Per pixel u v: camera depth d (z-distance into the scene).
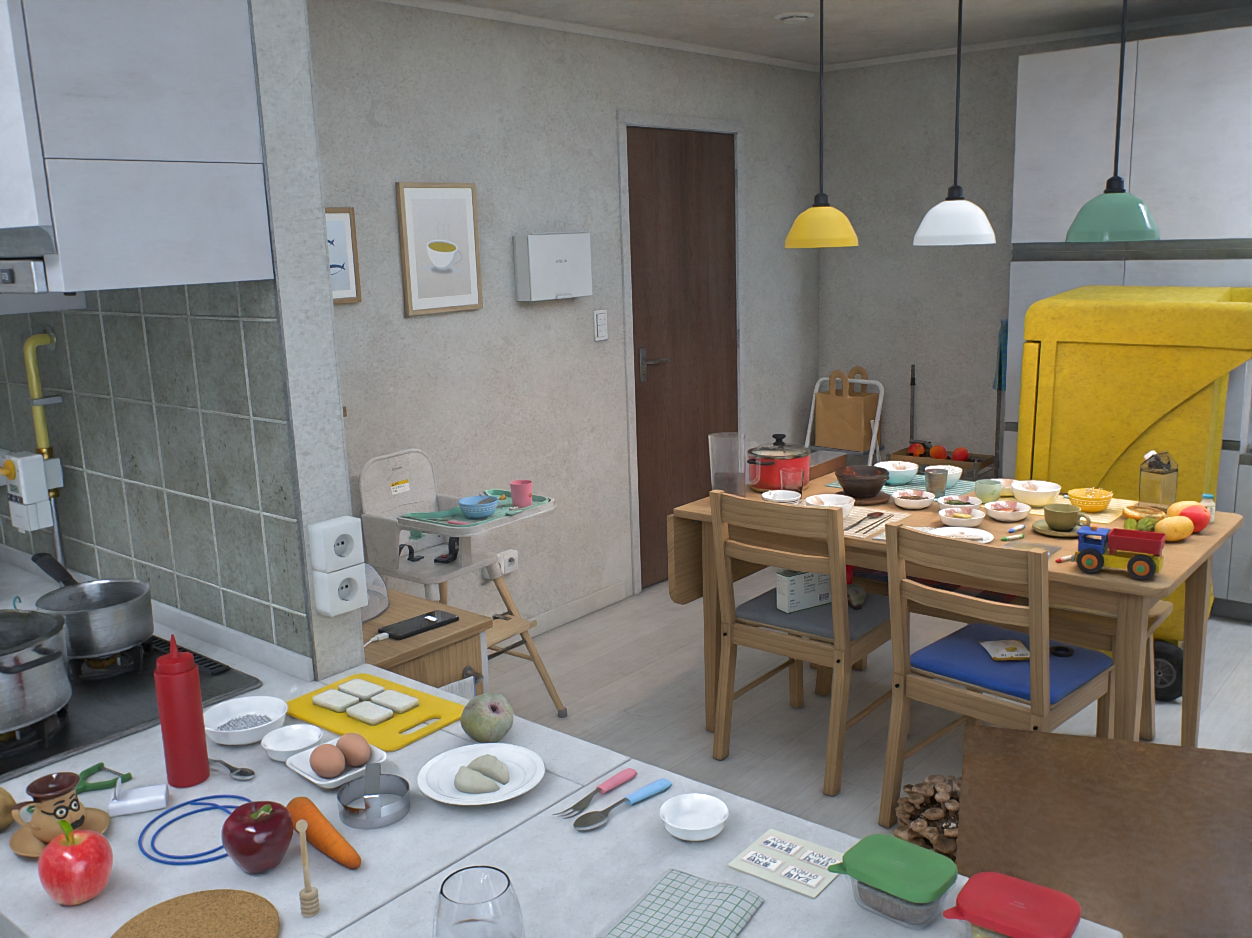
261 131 1.663
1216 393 3.872
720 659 3.345
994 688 2.757
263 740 1.575
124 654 1.961
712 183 5.034
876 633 3.233
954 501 3.275
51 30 1.426
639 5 3.931
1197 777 2.268
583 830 1.357
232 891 1.238
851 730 3.525
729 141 5.097
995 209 5.169
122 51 1.497
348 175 3.548
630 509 4.831
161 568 2.133
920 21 4.446
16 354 2.388
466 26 3.848
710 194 5.031
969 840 2.068
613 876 1.258
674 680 3.965
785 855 1.282
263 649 1.919
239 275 1.664
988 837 2.076
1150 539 2.616
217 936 1.158
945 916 1.093
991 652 2.882
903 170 5.422
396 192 3.694
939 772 3.238
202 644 2.037
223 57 1.607
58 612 1.816
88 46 1.463
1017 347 4.637
